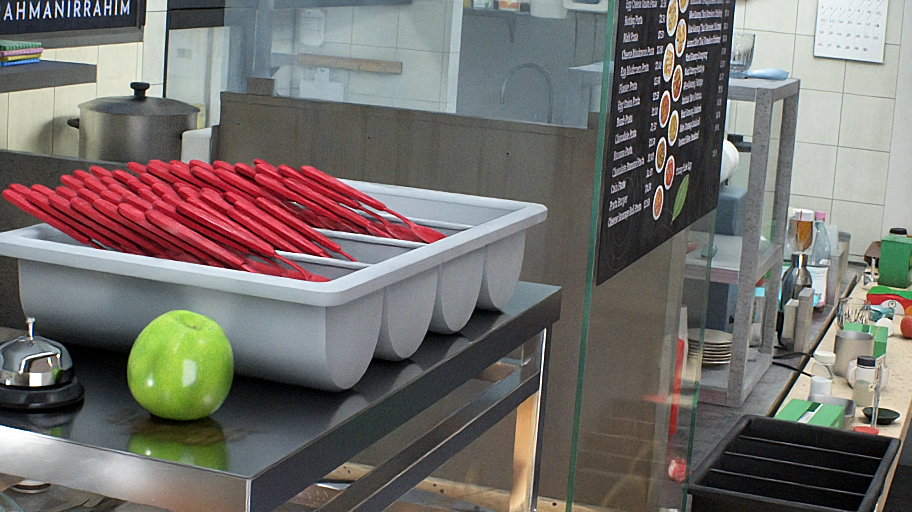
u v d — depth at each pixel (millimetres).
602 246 1883
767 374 3966
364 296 1339
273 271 1400
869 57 6023
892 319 4787
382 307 1378
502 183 2762
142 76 4424
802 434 3244
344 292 1256
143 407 1213
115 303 1338
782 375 3966
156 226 1345
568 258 2743
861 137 6094
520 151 2742
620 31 1839
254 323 1293
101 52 4208
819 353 3806
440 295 1504
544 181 2736
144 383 1199
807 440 3242
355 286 1274
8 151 3750
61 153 4092
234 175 1603
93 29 4164
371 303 1355
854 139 6105
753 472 3040
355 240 1515
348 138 2843
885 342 4168
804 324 4188
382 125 2818
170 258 1355
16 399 1215
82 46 4119
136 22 4366
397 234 1584
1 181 3761
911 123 6022
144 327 1336
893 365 4228
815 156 6165
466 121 2762
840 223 6171
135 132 3867
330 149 2858
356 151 2842
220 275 1273
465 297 1566
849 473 2972
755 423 3278
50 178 3713
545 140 2725
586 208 2719
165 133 3895
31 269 1363
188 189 1511
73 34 4071
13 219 3765
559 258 2748
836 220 6175
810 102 6140
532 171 2741
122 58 4311
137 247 1364
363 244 1514
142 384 1200
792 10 6109
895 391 3960
